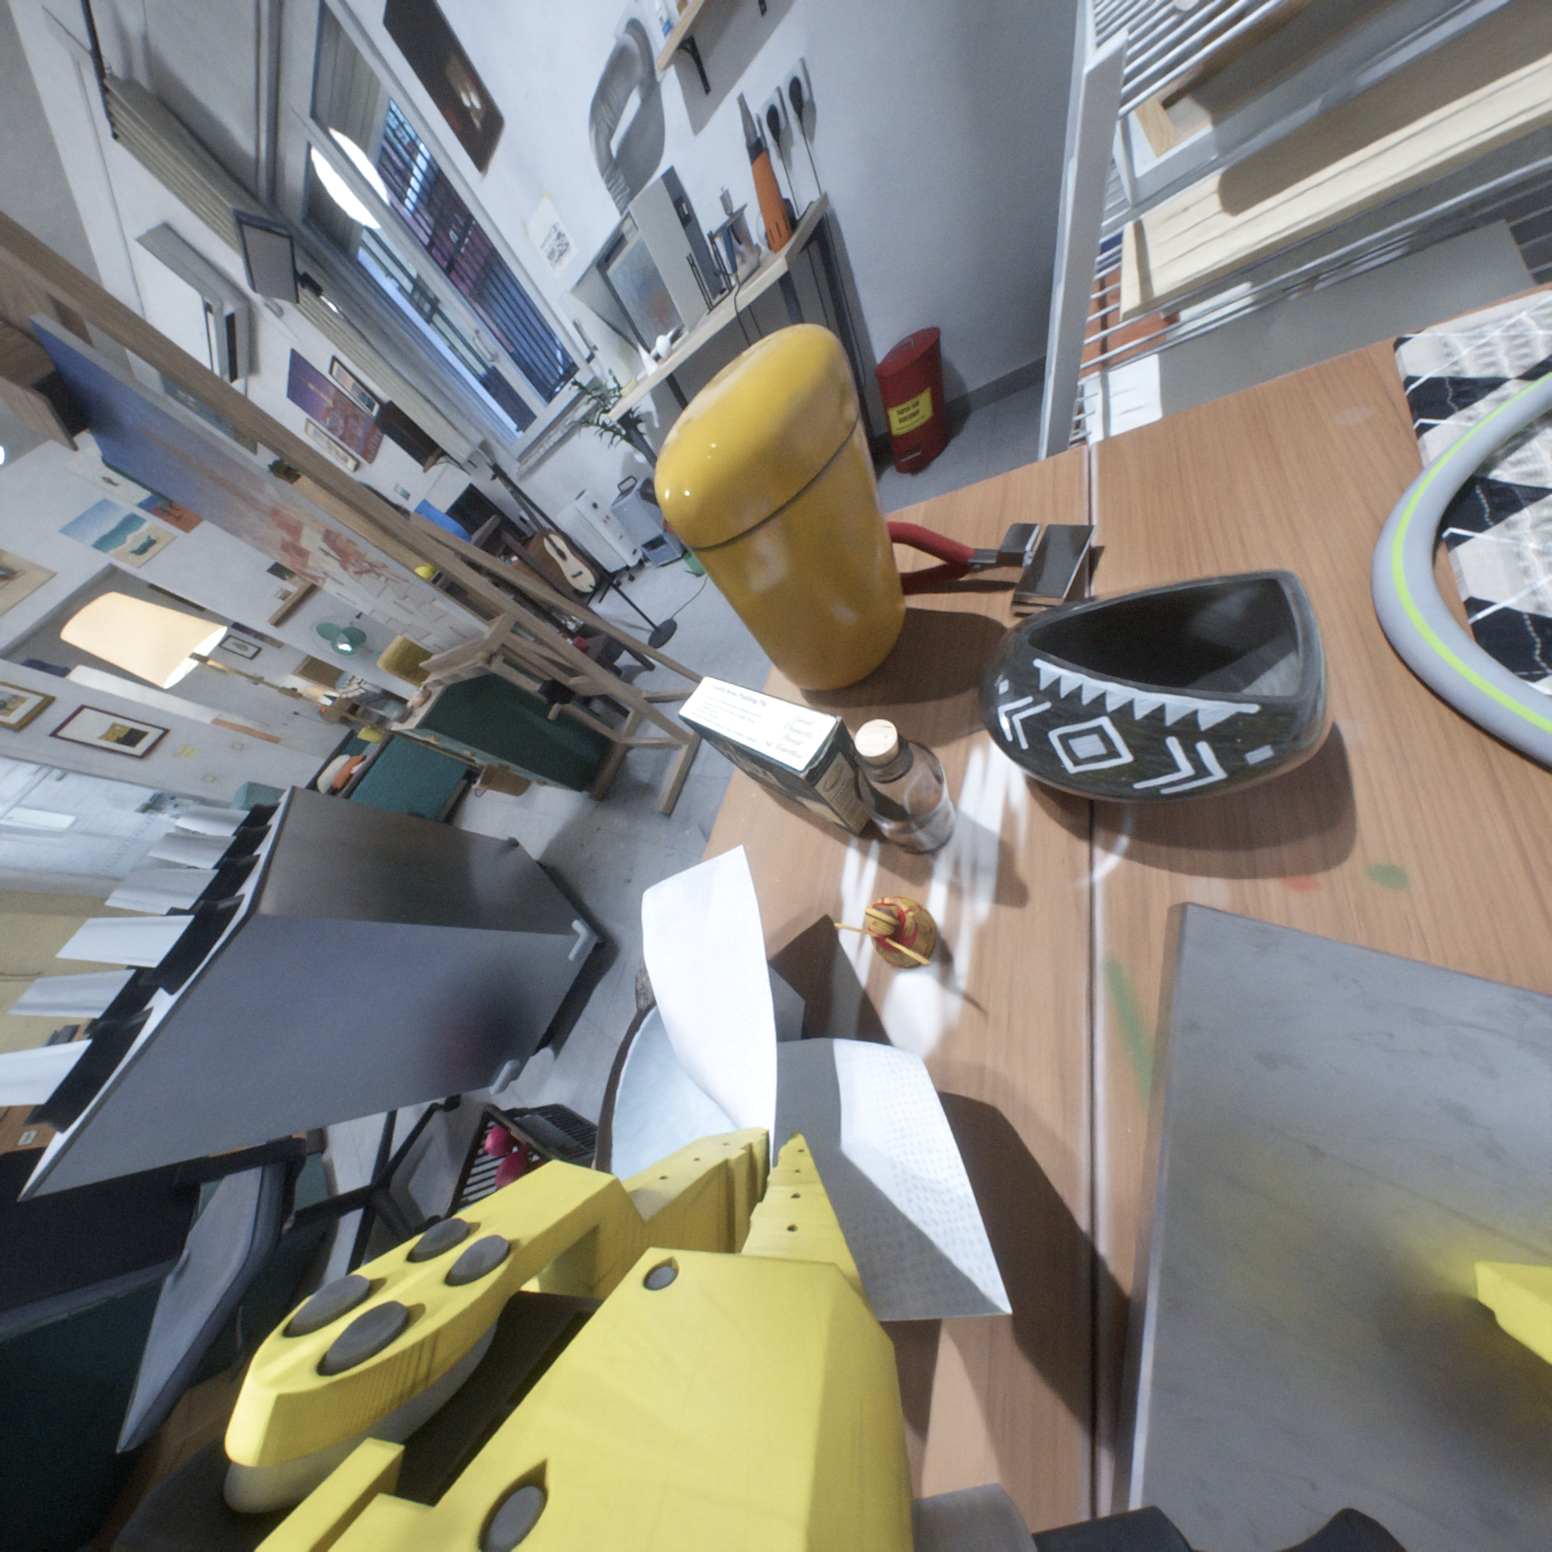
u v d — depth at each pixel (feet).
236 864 2.729
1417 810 0.407
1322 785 0.450
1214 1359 0.305
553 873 5.765
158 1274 2.673
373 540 11.651
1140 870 0.498
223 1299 2.912
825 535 0.550
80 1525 3.464
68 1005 2.322
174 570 10.302
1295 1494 0.270
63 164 5.963
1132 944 0.471
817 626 0.674
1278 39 1.274
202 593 10.677
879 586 0.669
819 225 4.268
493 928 3.267
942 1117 0.332
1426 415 0.552
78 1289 2.448
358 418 8.669
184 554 10.408
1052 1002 0.485
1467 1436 0.252
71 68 5.001
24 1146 4.404
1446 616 0.431
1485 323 0.566
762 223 4.103
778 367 0.442
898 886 0.645
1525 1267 0.263
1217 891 0.455
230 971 2.177
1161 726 0.384
